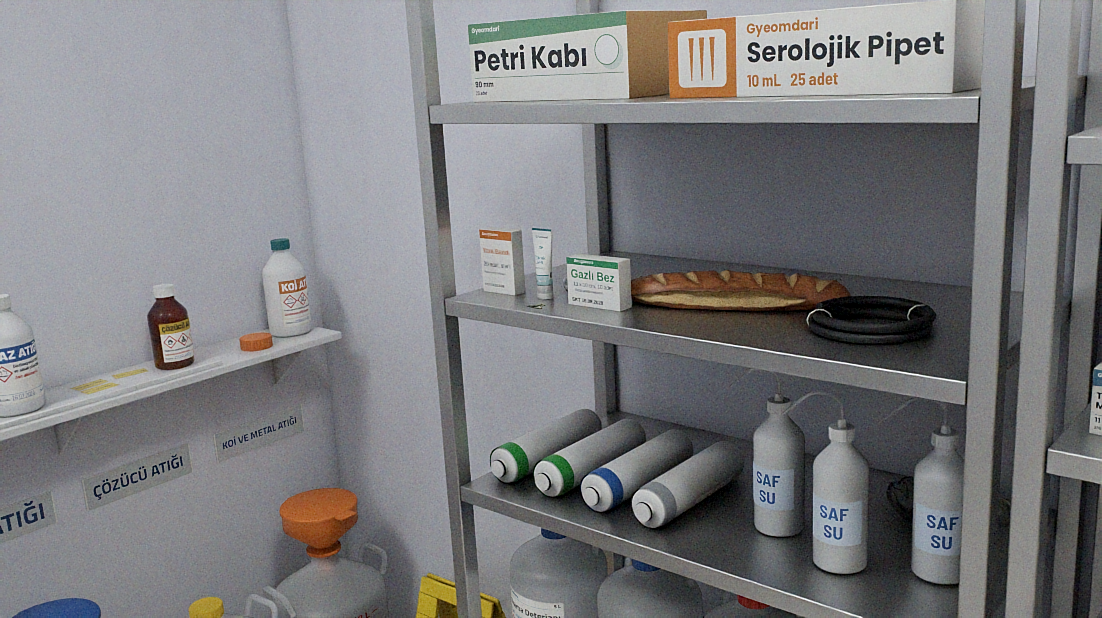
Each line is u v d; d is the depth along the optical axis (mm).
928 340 1277
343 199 2500
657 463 1664
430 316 2381
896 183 1584
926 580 1340
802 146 1673
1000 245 1060
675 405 1964
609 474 1590
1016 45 1013
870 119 1124
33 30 2043
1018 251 1487
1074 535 1487
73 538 2226
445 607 2277
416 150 2288
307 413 2669
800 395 1778
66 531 2212
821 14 1199
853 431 1347
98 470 2252
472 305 1612
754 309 1456
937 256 1567
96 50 2143
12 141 2037
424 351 2424
